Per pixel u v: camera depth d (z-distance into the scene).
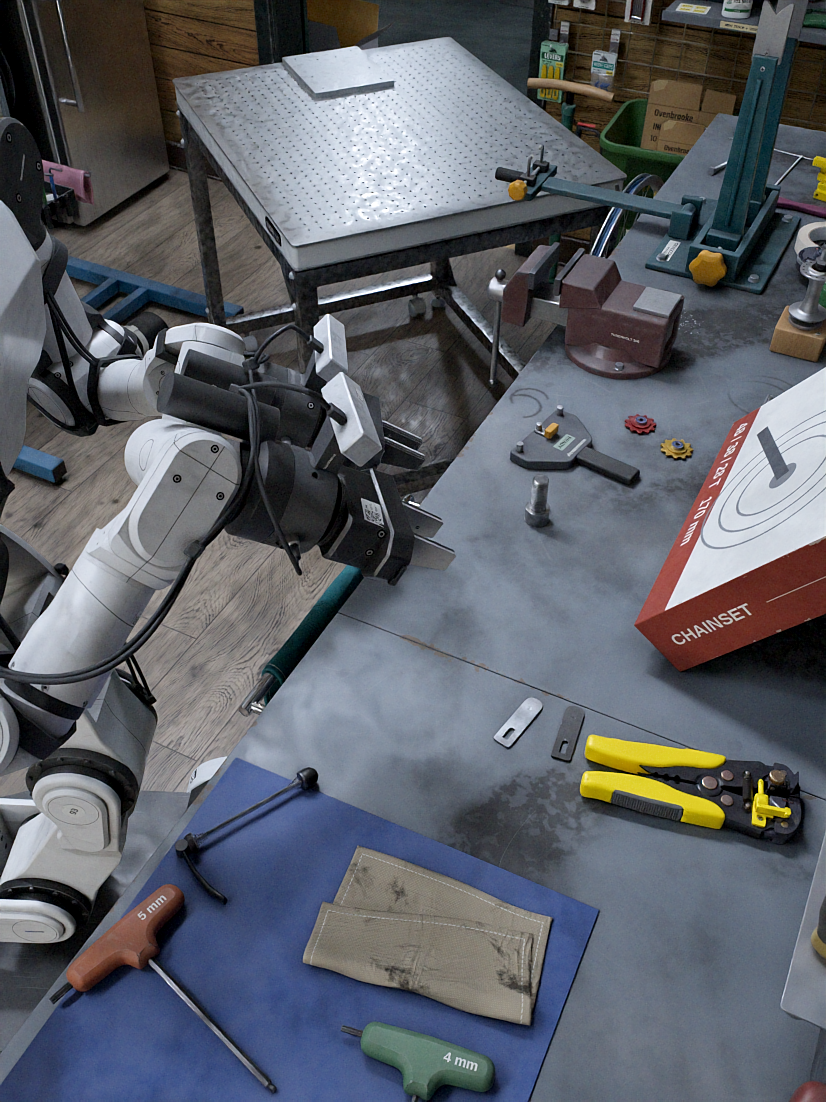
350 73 2.723
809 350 1.606
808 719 1.142
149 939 0.945
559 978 0.940
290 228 2.179
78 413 1.322
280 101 2.630
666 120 3.118
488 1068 0.870
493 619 1.243
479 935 0.963
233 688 2.348
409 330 3.363
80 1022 0.914
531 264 1.594
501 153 2.428
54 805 1.417
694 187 2.021
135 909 0.964
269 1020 0.914
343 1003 0.924
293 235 2.159
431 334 3.347
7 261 1.036
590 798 1.072
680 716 1.144
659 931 0.973
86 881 1.638
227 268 3.629
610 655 1.204
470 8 5.446
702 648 1.148
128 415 1.303
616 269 1.602
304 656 1.202
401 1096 0.872
